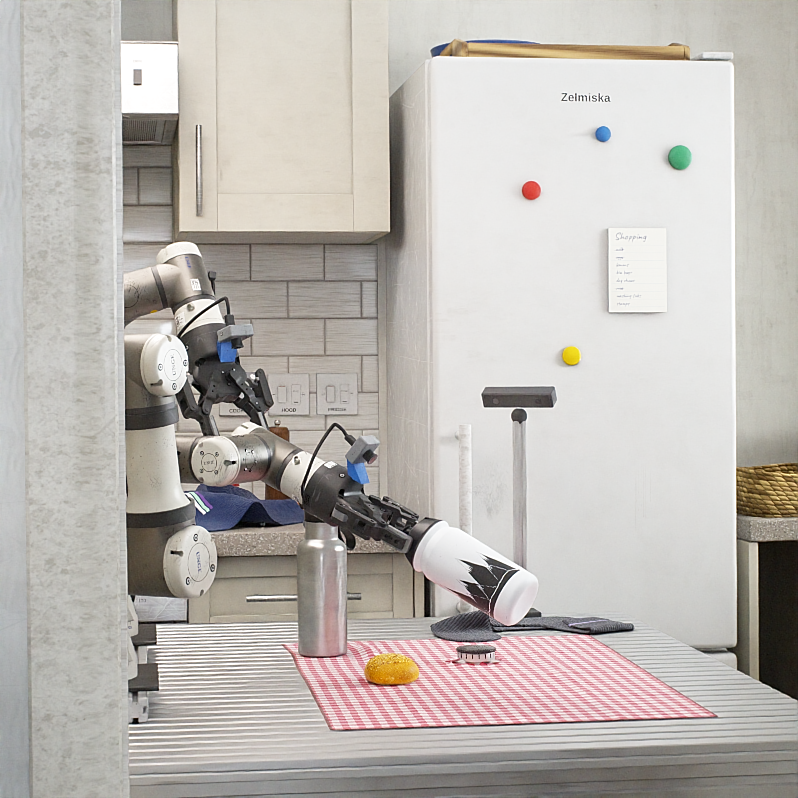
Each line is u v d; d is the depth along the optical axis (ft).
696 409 10.932
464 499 10.539
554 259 10.793
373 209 11.620
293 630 9.907
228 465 7.766
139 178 12.469
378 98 11.613
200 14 11.444
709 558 10.959
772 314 13.138
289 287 12.626
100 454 4.661
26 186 4.600
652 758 6.819
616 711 7.477
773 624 12.748
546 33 12.868
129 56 10.932
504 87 10.734
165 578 7.379
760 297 13.123
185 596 7.432
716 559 10.965
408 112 11.538
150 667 7.966
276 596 10.609
